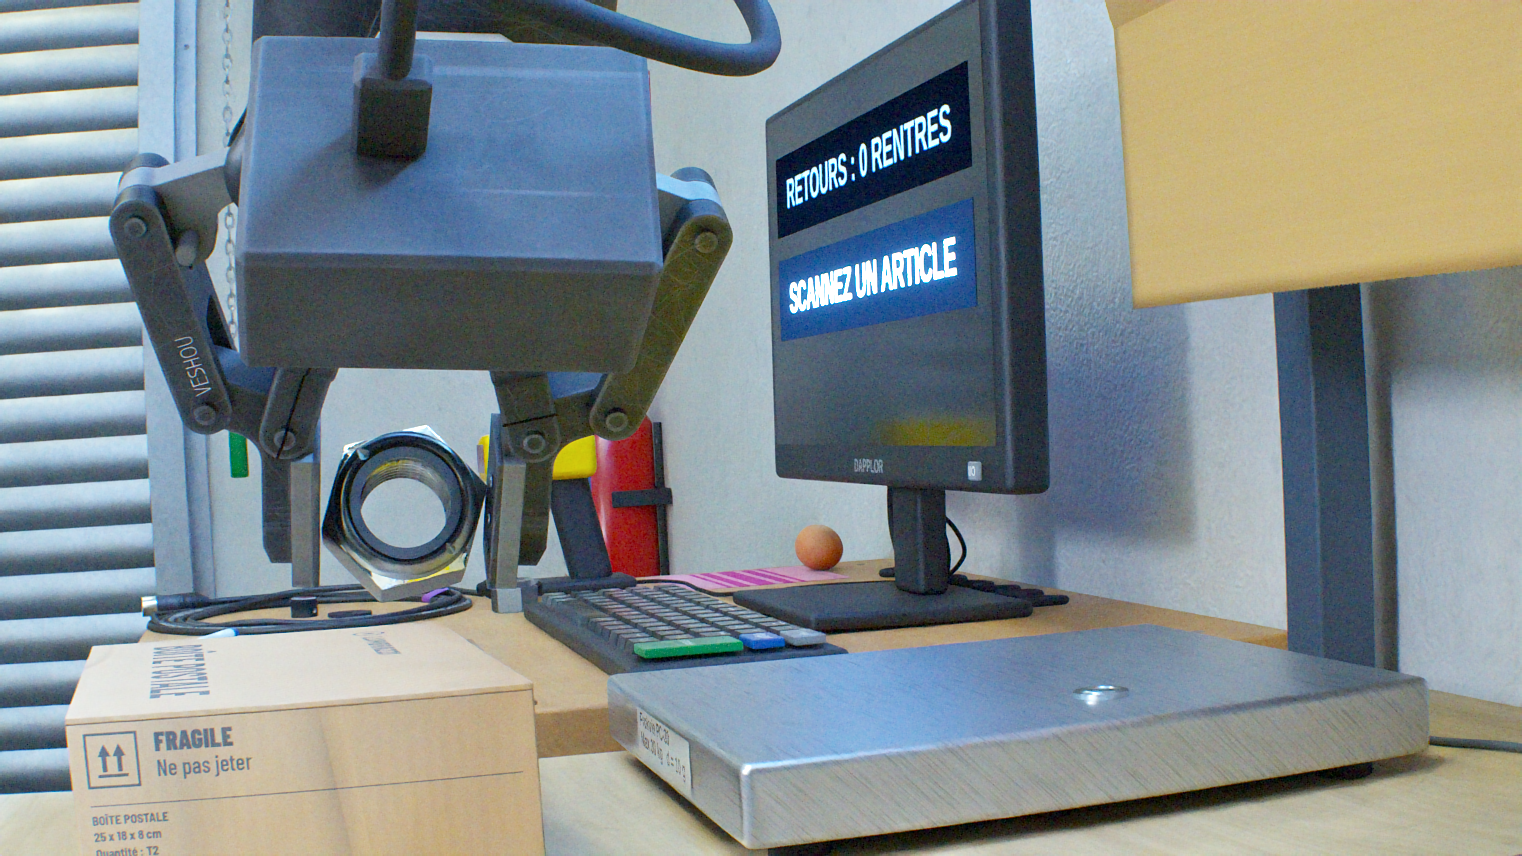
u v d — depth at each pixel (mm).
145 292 372
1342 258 724
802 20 2136
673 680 926
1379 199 694
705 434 2718
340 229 271
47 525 2939
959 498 1752
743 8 323
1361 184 705
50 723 2937
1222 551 1267
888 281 1340
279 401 393
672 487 2955
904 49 1287
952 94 1201
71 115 2929
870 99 1363
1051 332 1525
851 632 1295
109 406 2961
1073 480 1502
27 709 2934
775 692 869
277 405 393
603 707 1024
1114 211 1396
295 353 289
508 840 688
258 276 269
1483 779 762
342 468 425
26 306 2923
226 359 400
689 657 1101
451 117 286
